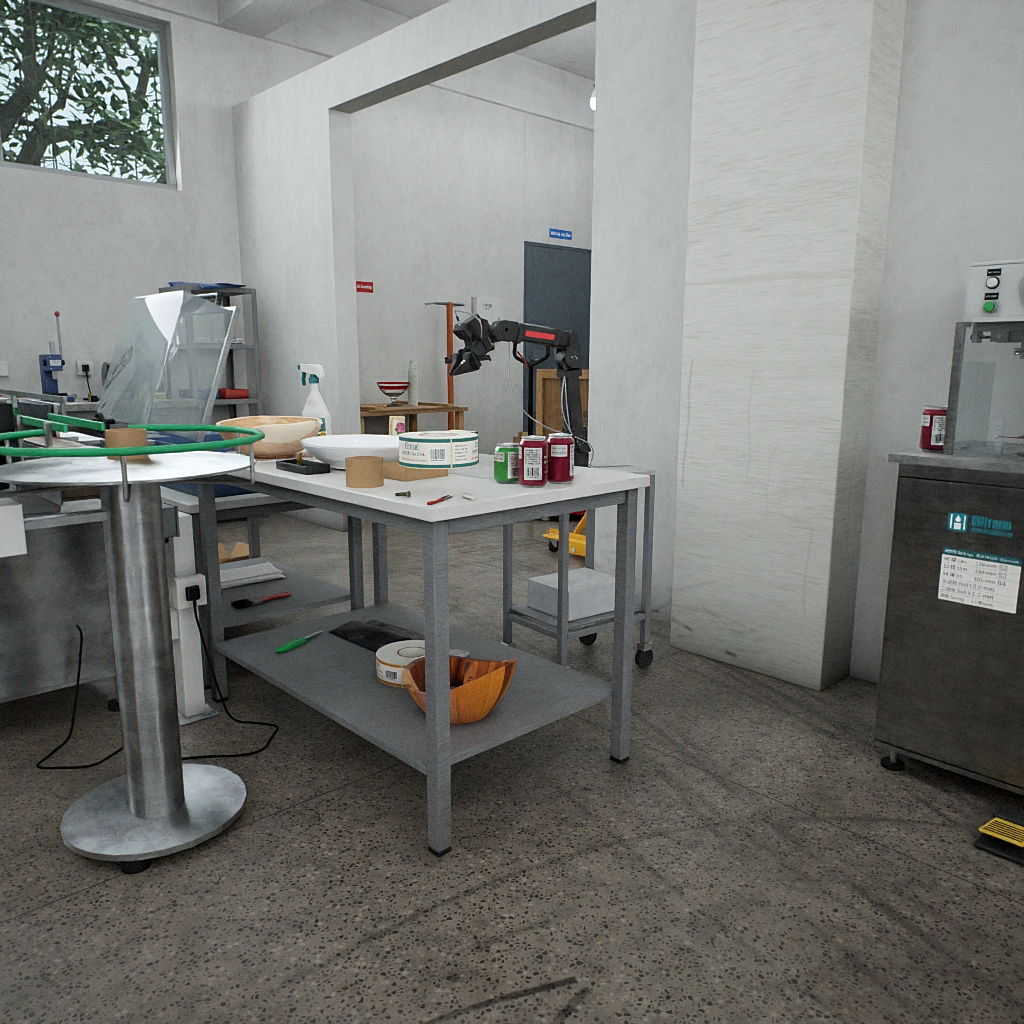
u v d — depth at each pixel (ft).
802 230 8.380
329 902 5.445
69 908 5.378
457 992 4.678
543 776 7.092
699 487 9.673
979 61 7.660
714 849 6.047
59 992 4.668
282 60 18.673
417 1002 4.604
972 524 6.423
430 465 5.647
